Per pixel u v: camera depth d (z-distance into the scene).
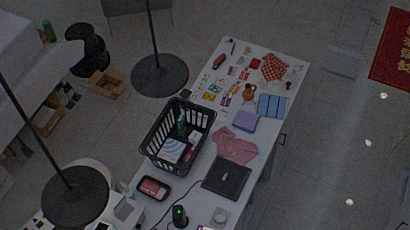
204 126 2.897
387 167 3.694
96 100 4.174
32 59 3.421
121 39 4.636
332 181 3.633
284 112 2.941
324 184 3.619
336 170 3.691
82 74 4.318
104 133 3.956
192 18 4.797
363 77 4.271
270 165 3.336
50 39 3.538
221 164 2.713
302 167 3.716
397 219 2.967
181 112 2.966
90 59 4.183
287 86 3.006
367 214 3.455
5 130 3.237
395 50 4.467
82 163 3.050
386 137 3.867
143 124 4.004
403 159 3.734
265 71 3.151
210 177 2.663
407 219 2.686
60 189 1.361
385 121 3.967
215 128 2.886
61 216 1.316
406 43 4.523
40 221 2.807
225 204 2.577
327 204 3.516
